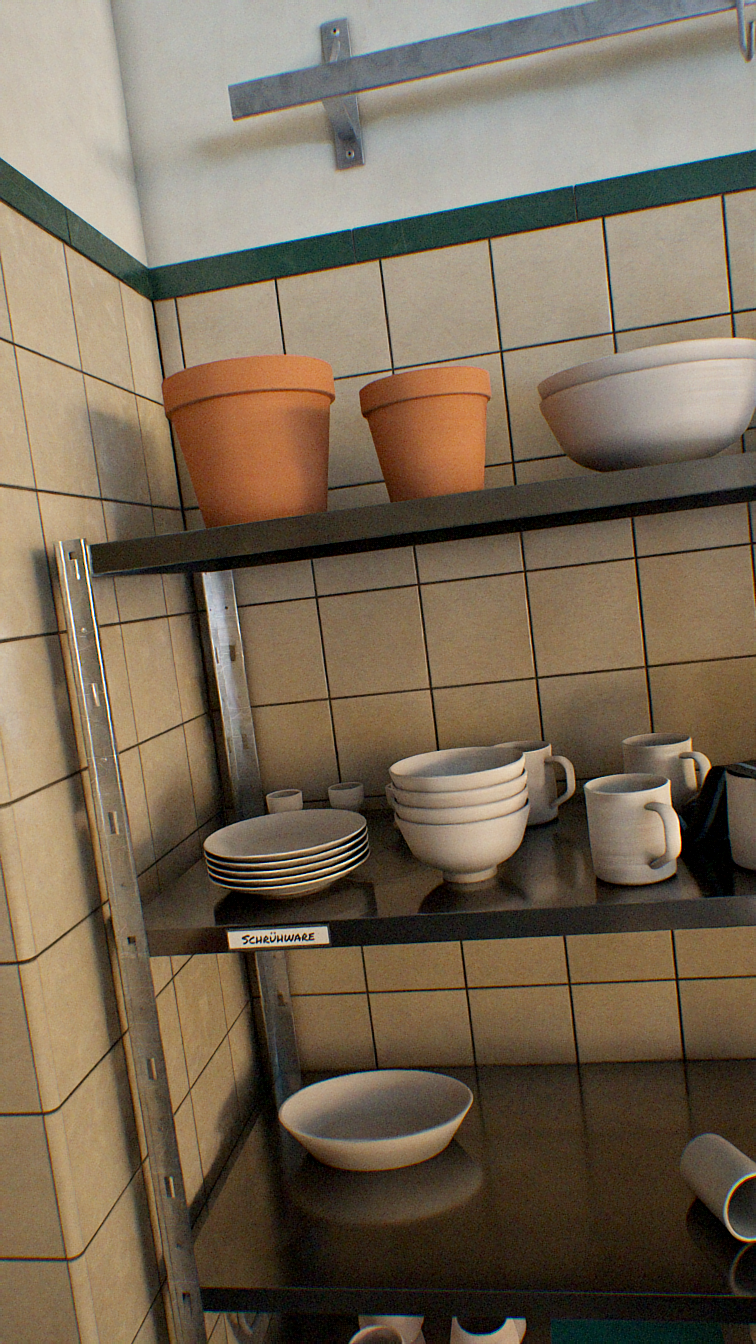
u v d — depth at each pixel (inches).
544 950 54.74
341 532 35.82
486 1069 55.33
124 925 39.16
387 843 47.50
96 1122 38.76
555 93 49.31
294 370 40.44
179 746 51.37
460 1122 47.94
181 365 54.44
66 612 38.00
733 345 36.76
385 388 37.84
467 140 50.33
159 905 42.16
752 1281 37.19
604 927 35.83
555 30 43.26
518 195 50.21
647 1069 53.20
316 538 36.01
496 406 51.66
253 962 57.98
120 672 45.23
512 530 51.68
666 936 53.43
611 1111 49.64
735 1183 39.04
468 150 50.38
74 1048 37.72
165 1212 40.41
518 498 34.54
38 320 41.01
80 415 43.95
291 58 51.40
